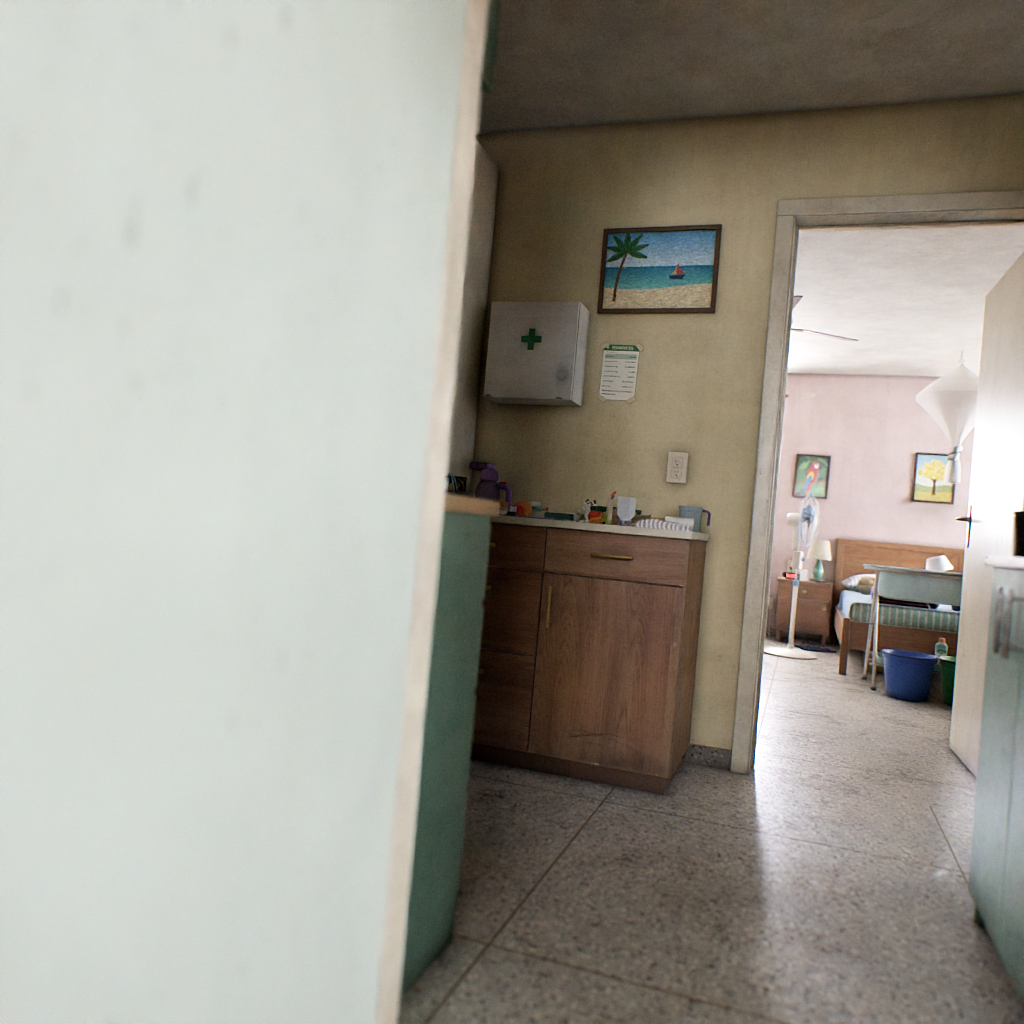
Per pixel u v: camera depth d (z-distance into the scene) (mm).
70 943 561
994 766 1825
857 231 4232
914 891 2125
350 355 856
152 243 581
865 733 3935
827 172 3070
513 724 2844
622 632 2736
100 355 545
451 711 1577
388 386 944
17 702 506
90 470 545
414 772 1202
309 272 772
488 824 2329
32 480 503
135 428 580
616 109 3222
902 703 4824
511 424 3430
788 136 3121
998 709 1832
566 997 1508
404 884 1200
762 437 3093
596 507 3094
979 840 1907
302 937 858
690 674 2996
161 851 641
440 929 1611
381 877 1032
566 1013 1458
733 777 3007
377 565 953
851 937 1841
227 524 686
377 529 946
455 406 3260
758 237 3140
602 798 2642
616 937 1746
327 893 902
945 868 2302
